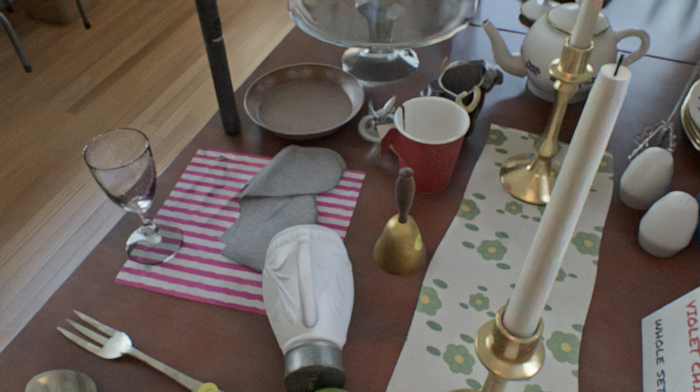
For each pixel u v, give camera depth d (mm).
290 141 793
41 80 2269
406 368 548
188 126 2035
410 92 868
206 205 708
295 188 715
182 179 743
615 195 705
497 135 789
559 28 773
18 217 1739
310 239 551
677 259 633
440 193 715
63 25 2583
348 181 733
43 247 1652
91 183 1839
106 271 640
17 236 1685
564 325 576
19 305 1511
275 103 847
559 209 270
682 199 596
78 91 2208
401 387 534
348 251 653
